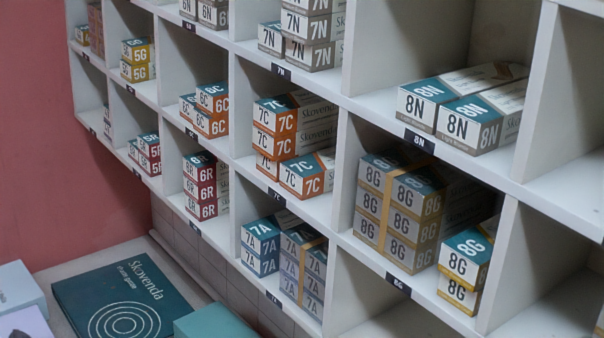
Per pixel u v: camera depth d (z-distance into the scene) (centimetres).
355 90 59.8
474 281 53.7
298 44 65.0
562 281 60.4
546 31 41.7
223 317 115.4
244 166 78.2
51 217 137.5
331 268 69.0
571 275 61.4
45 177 133.0
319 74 64.7
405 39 61.3
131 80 99.6
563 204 44.5
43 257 140.0
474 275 53.5
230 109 77.0
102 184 142.6
